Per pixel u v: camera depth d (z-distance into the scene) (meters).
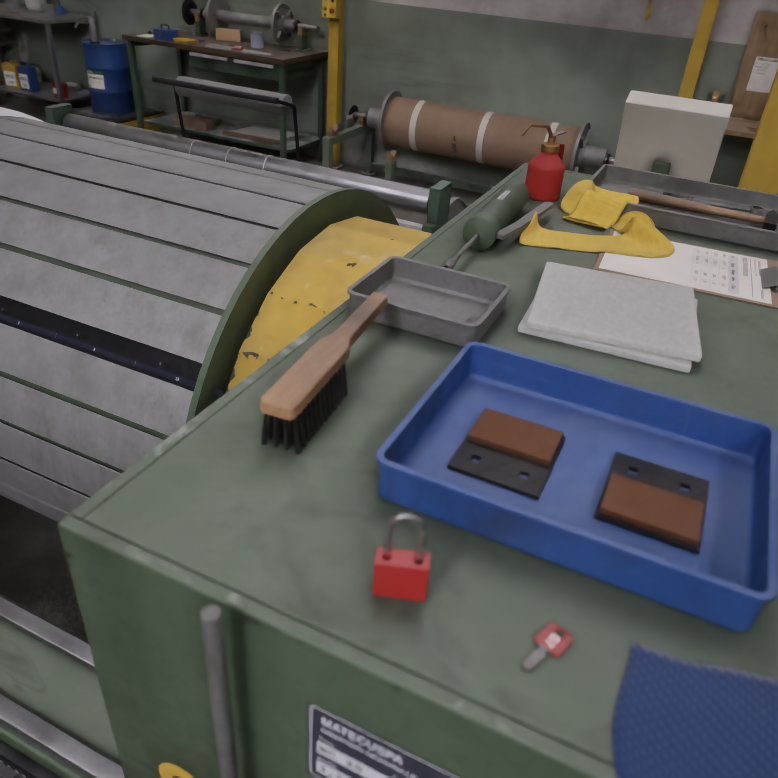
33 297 1.356
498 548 0.630
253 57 5.399
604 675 0.527
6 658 1.147
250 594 0.568
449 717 0.501
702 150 2.561
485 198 1.483
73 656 1.149
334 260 1.326
